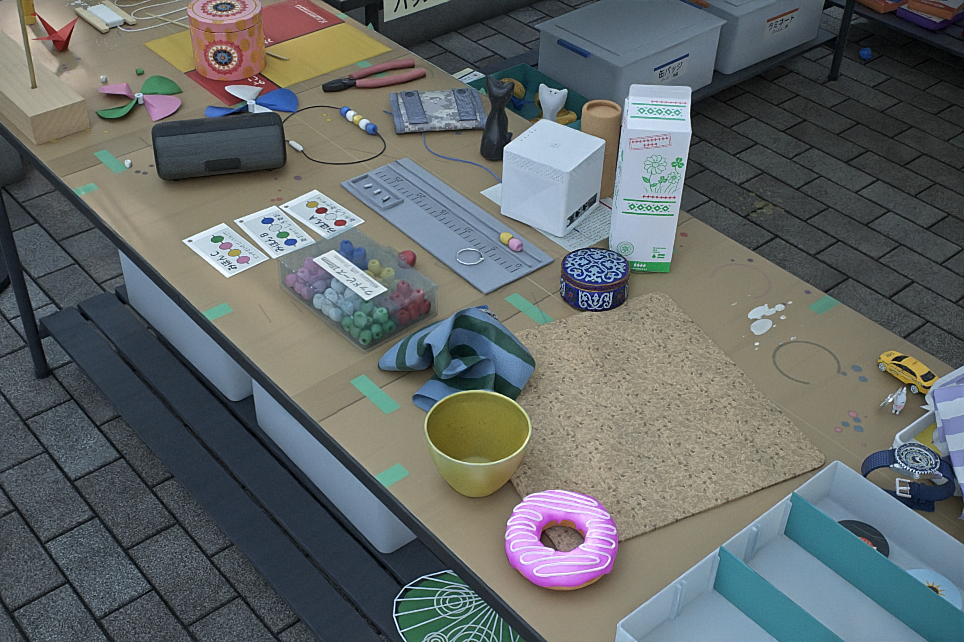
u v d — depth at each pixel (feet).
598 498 3.712
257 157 5.037
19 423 7.196
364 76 5.880
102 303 7.492
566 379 4.147
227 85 5.797
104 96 5.683
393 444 3.893
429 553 5.974
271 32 6.264
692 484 3.769
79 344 7.176
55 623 6.066
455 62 11.077
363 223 4.893
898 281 8.541
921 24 10.980
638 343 4.311
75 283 8.294
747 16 9.871
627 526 3.625
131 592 6.229
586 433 3.939
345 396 4.069
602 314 4.439
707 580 3.421
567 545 3.561
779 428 3.979
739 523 3.660
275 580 5.819
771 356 4.289
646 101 4.317
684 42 9.434
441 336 3.919
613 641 3.309
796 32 10.473
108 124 5.477
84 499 6.741
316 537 6.038
